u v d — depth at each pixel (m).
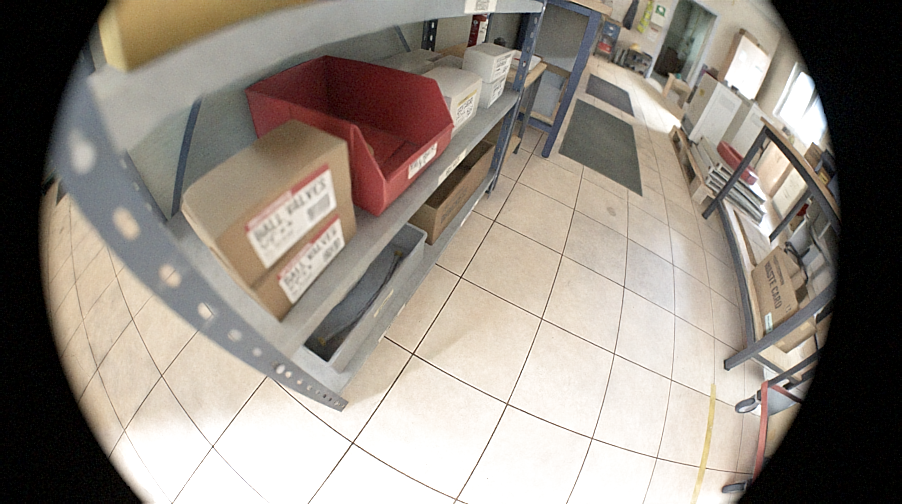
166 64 0.078
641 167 1.631
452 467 0.561
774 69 2.109
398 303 0.713
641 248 1.129
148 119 0.083
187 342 0.632
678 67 5.073
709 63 3.245
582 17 1.485
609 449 0.585
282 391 0.623
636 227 1.218
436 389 0.697
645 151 1.821
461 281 0.927
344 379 0.570
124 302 0.626
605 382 0.730
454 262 0.972
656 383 0.720
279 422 0.566
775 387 0.453
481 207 1.159
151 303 0.666
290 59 0.501
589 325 0.861
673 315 0.905
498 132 1.085
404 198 0.472
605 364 0.770
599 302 0.924
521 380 0.731
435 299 0.875
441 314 0.845
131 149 0.269
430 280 0.917
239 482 0.421
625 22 3.706
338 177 0.309
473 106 0.644
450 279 0.928
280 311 0.303
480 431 0.630
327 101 0.607
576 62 1.058
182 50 0.083
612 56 4.432
